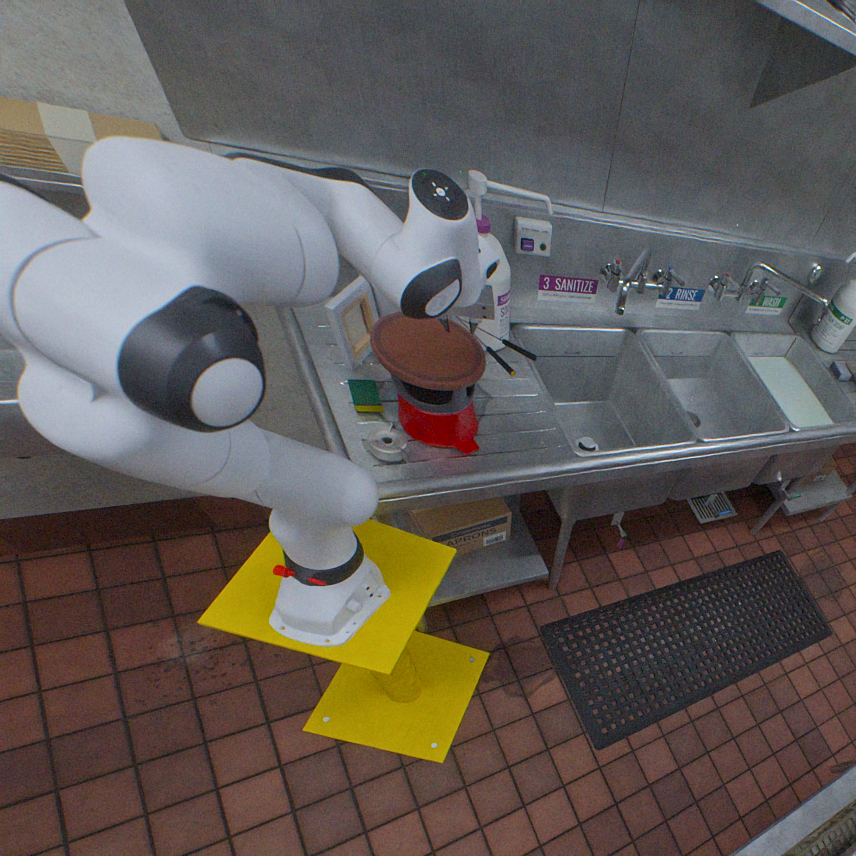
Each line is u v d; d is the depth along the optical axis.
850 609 2.690
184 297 0.359
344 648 0.906
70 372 0.374
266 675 1.511
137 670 1.396
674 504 2.508
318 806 1.424
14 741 1.242
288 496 0.642
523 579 1.717
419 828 1.497
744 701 2.162
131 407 0.404
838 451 3.325
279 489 0.635
